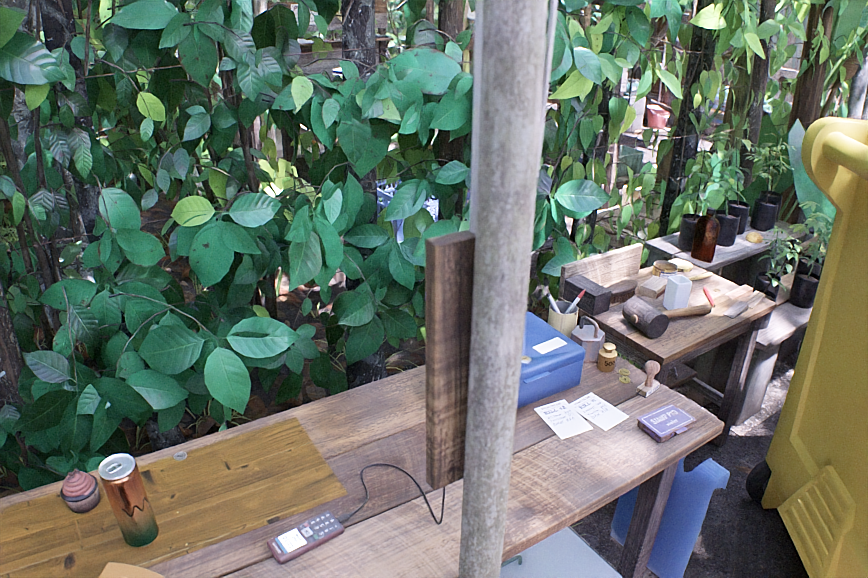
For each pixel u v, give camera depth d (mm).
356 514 943
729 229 2425
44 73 1164
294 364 1827
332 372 2262
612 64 1900
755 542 1793
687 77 2767
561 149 2417
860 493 1332
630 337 1749
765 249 2513
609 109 2371
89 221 1604
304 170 5599
